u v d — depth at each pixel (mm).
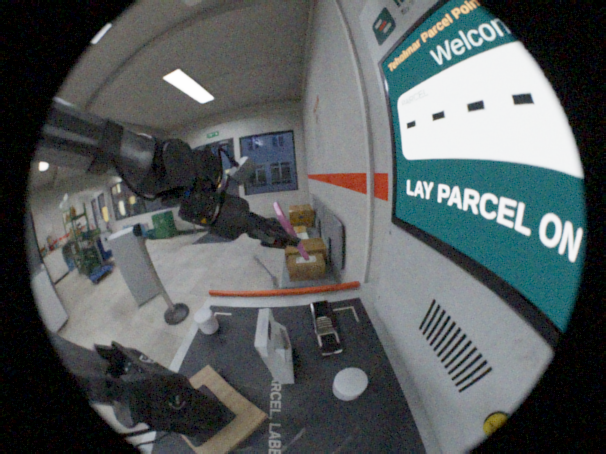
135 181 95
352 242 780
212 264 2100
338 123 747
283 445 64
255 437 72
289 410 126
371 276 560
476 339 63
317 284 977
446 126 94
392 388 137
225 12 362
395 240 238
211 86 1719
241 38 872
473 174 80
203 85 1606
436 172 126
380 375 167
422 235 163
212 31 542
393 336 224
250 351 237
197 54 879
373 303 342
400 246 223
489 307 62
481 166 69
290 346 238
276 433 84
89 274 1016
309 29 737
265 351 140
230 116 2900
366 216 579
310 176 2755
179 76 1102
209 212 202
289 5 432
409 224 188
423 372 119
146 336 731
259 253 2399
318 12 444
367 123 422
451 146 97
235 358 216
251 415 105
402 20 59
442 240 128
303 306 360
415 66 93
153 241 3192
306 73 1562
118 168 65
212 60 1107
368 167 474
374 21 100
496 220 62
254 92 2317
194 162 164
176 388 59
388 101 174
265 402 138
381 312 284
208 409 81
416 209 169
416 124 135
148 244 2983
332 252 1118
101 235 1508
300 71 1809
